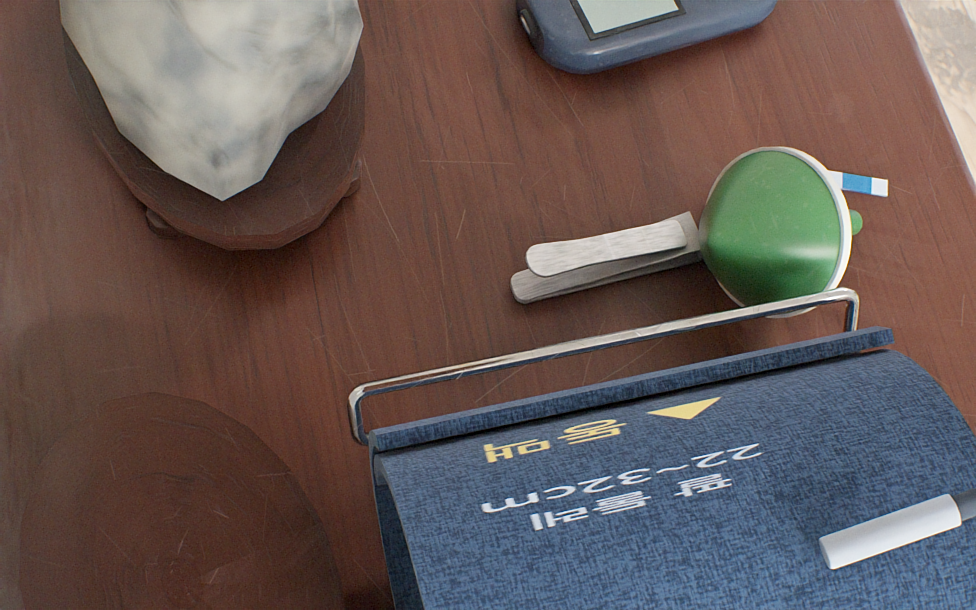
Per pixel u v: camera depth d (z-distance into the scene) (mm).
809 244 403
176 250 428
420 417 413
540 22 461
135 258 426
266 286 426
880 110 478
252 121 379
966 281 452
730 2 472
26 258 422
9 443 397
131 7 362
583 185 453
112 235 429
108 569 361
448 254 437
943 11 1505
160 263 426
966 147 1432
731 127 469
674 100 471
